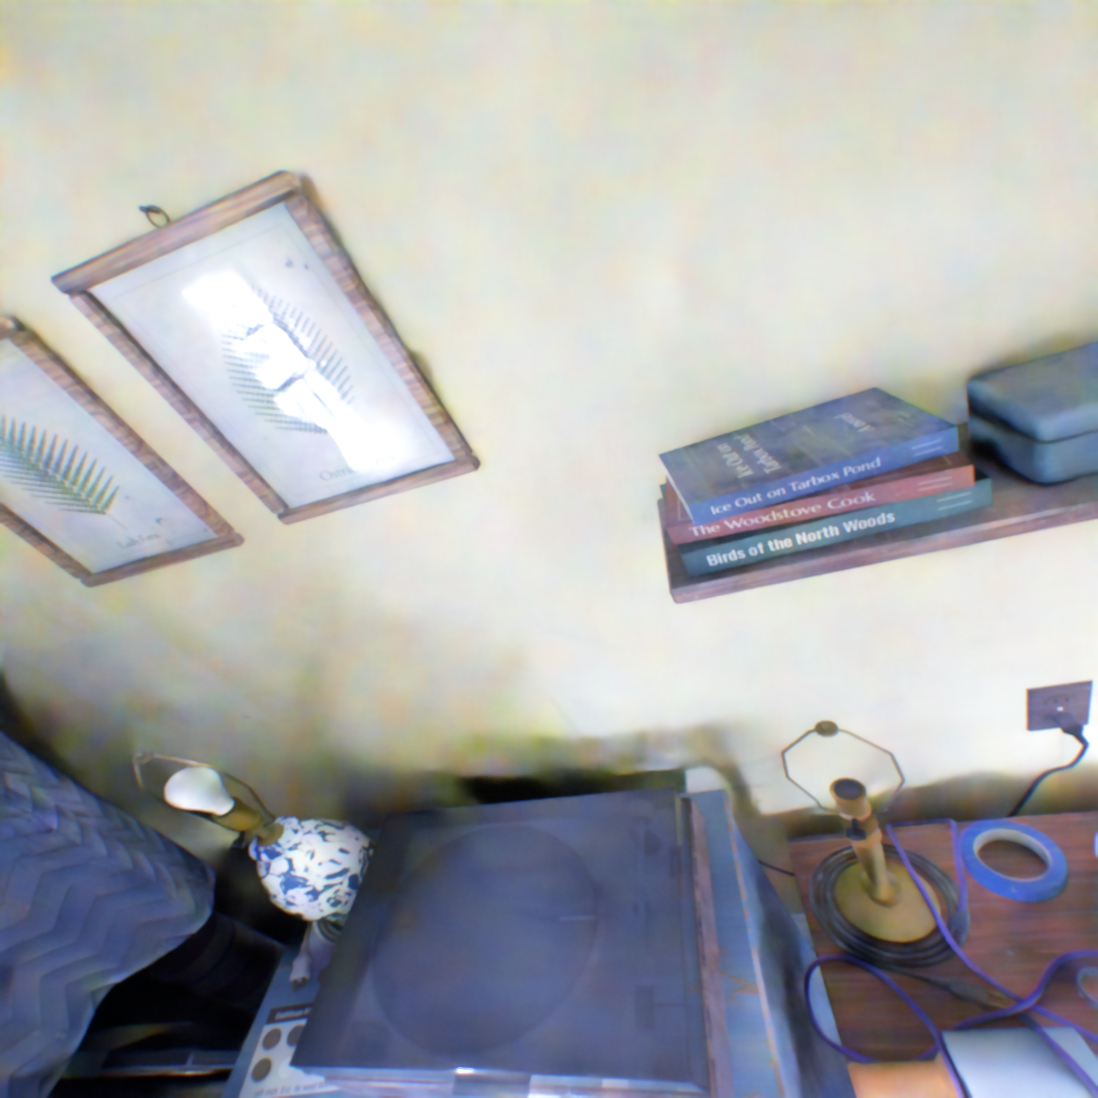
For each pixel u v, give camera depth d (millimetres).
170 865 831
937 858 917
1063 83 423
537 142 458
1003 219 474
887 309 521
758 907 936
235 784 1142
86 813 787
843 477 466
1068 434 433
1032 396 453
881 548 469
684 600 516
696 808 853
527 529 701
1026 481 476
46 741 1077
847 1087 1129
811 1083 843
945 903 866
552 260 511
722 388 576
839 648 801
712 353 555
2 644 900
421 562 744
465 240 504
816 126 443
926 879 899
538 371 576
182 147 474
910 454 456
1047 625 753
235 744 1047
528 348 562
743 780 1028
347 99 448
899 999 796
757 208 478
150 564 749
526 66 430
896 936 841
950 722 892
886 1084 698
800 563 485
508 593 770
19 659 922
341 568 758
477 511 688
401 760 1049
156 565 750
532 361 570
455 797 1124
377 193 486
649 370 569
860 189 466
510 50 425
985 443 517
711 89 433
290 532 724
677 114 442
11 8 430
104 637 875
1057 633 761
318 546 736
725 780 1031
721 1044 631
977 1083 659
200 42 434
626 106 441
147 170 486
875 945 847
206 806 773
